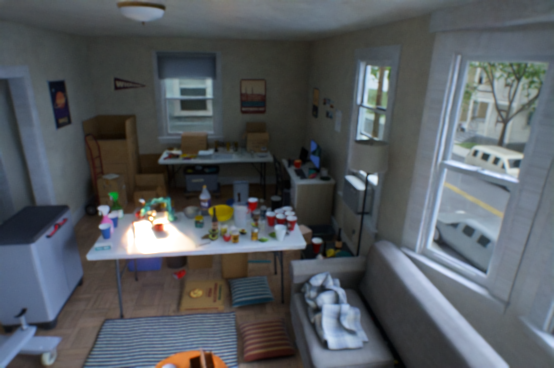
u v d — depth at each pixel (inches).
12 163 153.56
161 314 118.50
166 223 123.60
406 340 83.85
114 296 126.87
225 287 133.84
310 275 106.61
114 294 127.96
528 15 61.07
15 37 133.14
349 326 91.90
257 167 244.62
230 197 218.57
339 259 111.31
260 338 104.80
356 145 111.28
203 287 130.80
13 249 98.86
